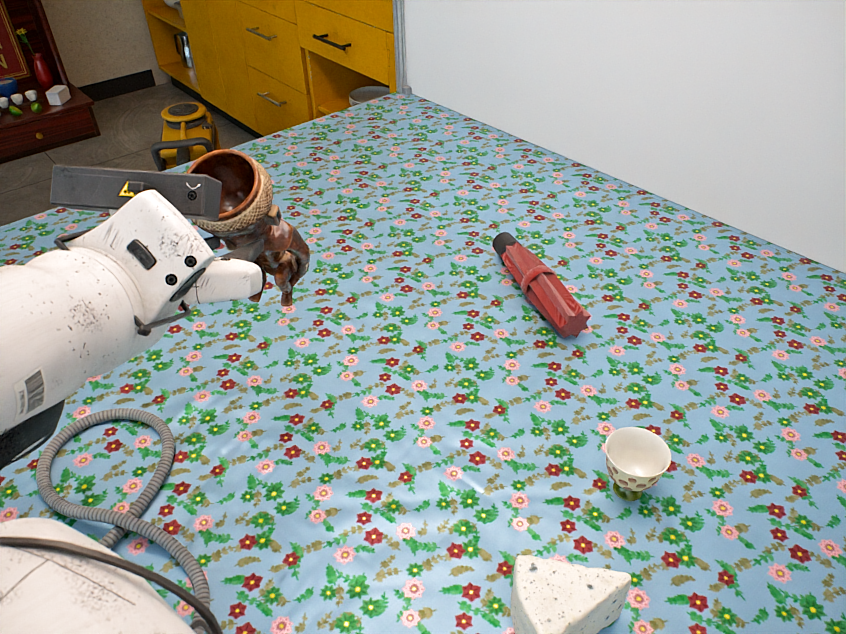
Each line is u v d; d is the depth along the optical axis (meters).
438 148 1.496
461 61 1.562
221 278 0.542
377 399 0.914
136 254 0.460
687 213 1.269
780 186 1.133
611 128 1.334
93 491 0.806
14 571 0.302
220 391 0.931
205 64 3.120
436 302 1.075
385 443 0.856
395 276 1.130
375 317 1.048
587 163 1.416
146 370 0.965
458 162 1.443
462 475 0.816
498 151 1.480
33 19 3.217
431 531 0.757
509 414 0.890
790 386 0.920
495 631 0.670
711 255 1.162
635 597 0.694
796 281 1.101
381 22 1.967
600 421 0.878
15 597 0.290
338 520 0.770
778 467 0.817
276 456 0.842
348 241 1.214
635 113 1.280
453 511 0.777
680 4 1.127
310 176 1.406
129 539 0.756
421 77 1.689
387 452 0.844
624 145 1.329
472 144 1.509
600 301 1.070
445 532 0.756
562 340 1.000
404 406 0.904
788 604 0.686
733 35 1.085
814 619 0.674
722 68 1.121
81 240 0.460
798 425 0.867
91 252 0.455
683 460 0.827
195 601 0.330
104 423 0.889
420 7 1.586
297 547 0.745
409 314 1.053
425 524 0.764
